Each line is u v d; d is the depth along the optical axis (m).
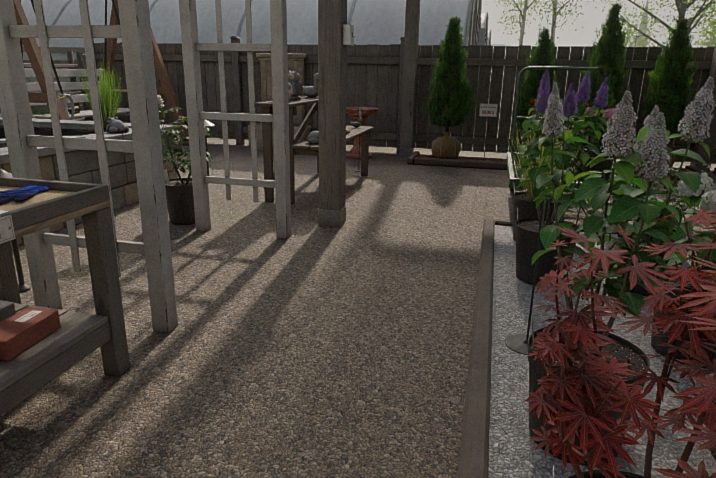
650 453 0.855
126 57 1.748
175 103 6.731
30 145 1.970
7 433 1.470
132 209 3.776
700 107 1.106
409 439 1.475
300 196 4.246
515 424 1.465
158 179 1.882
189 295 2.376
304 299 2.356
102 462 1.370
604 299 0.627
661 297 0.801
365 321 2.161
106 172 1.914
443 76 5.619
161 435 1.473
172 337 2.006
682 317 0.770
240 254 2.908
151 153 1.831
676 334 0.757
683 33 5.002
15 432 1.475
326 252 2.963
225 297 2.362
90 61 1.804
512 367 1.745
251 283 2.520
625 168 1.059
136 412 1.569
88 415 1.552
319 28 3.120
